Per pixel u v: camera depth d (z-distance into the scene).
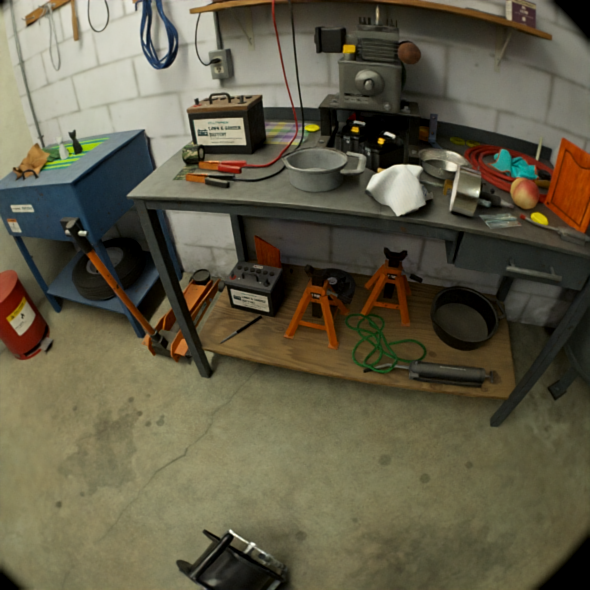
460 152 0.973
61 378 1.511
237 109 0.904
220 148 1.008
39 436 1.268
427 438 1.206
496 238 0.685
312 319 1.448
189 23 1.035
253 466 1.199
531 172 0.836
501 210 0.725
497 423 1.161
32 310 1.583
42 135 1.565
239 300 1.468
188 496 1.114
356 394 1.388
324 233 1.567
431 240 1.420
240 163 0.925
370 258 1.585
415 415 1.286
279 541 0.981
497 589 0.687
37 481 1.102
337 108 0.908
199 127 0.973
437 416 1.267
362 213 0.740
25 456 1.183
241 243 1.648
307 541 0.974
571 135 0.876
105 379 1.507
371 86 0.770
